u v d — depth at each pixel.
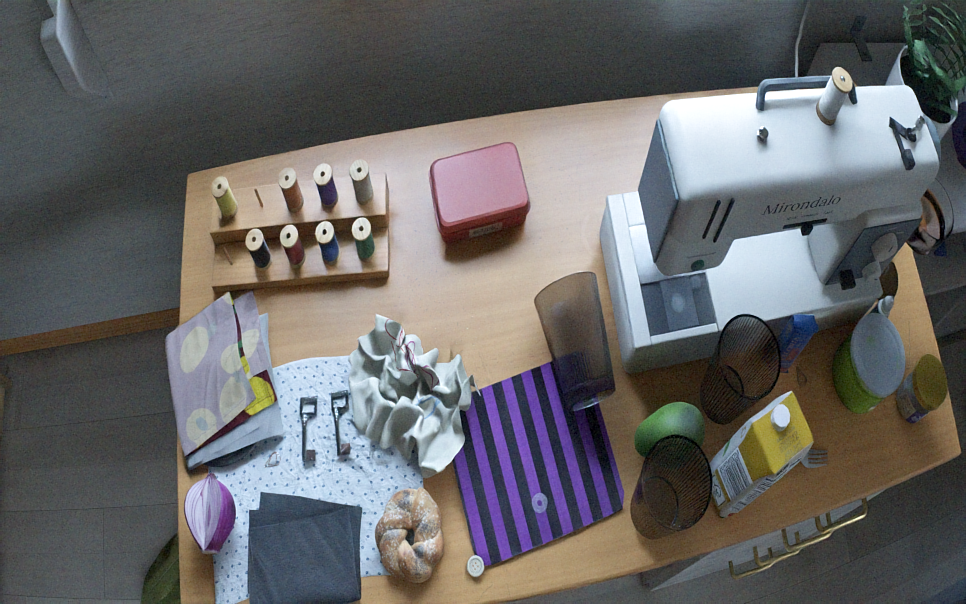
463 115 1.327
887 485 0.865
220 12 1.013
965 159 1.133
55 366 1.695
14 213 1.251
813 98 0.722
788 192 0.690
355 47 1.139
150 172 1.269
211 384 0.889
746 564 1.541
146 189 1.306
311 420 0.902
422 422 0.871
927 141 0.709
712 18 1.206
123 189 1.288
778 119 0.710
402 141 1.051
